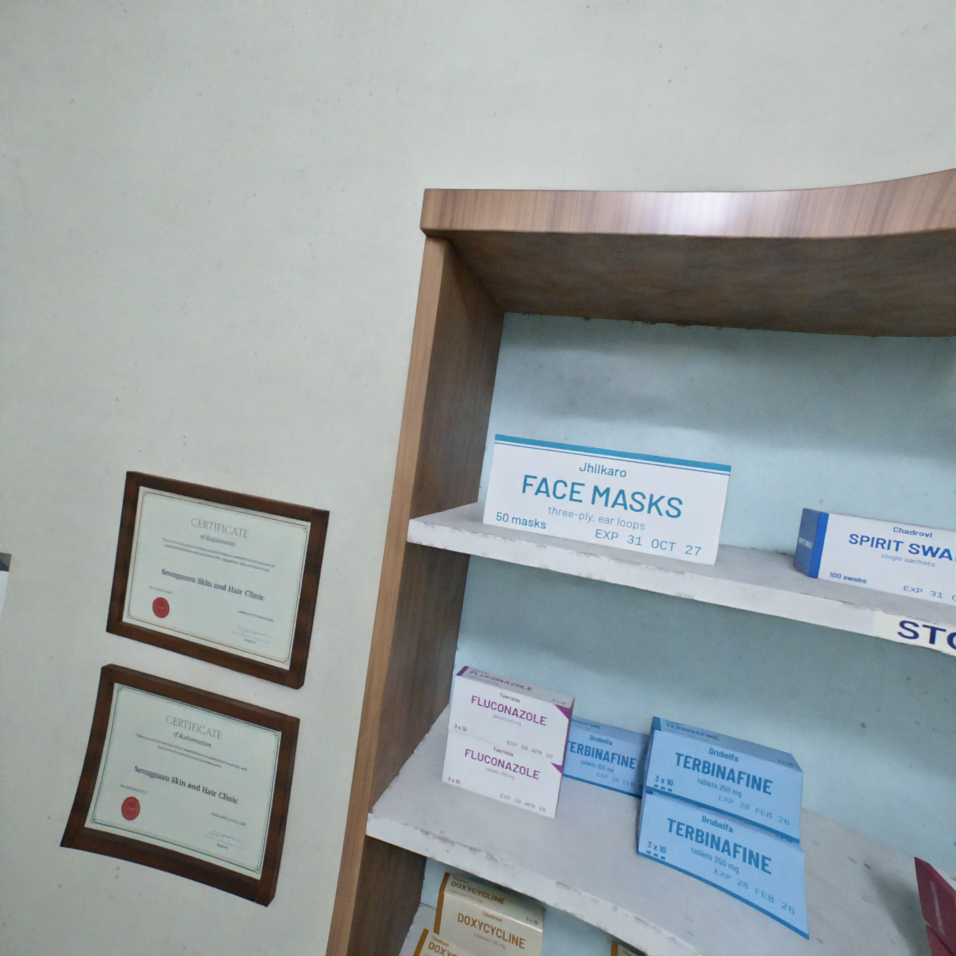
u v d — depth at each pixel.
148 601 0.796
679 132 0.601
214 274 0.766
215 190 0.764
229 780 0.762
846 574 0.429
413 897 0.637
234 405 0.760
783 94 0.576
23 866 0.852
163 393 0.792
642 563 0.393
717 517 0.426
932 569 0.414
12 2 0.829
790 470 0.559
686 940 0.391
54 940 0.834
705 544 0.429
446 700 0.647
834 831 0.540
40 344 0.851
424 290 0.434
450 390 0.491
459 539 0.429
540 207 0.394
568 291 0.523
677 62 0.602
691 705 0.587
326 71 0.715
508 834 0.451
